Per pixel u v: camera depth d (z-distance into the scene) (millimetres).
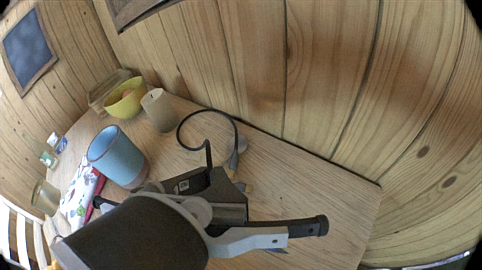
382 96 114
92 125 459
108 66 660
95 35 509
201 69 286
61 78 443
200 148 253
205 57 253
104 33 547
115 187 258
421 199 121
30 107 310
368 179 194
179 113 378
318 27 117
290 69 174
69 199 215
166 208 59
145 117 400
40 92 350
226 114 334
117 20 358
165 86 467
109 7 325
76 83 534
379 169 167
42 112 391
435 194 94
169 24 241
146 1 220
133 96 348
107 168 189
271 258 155
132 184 236
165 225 50
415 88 80
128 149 220
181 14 206
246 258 160
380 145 148
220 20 181
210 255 62
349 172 208
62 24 309
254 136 290
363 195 178
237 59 214
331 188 199
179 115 373
